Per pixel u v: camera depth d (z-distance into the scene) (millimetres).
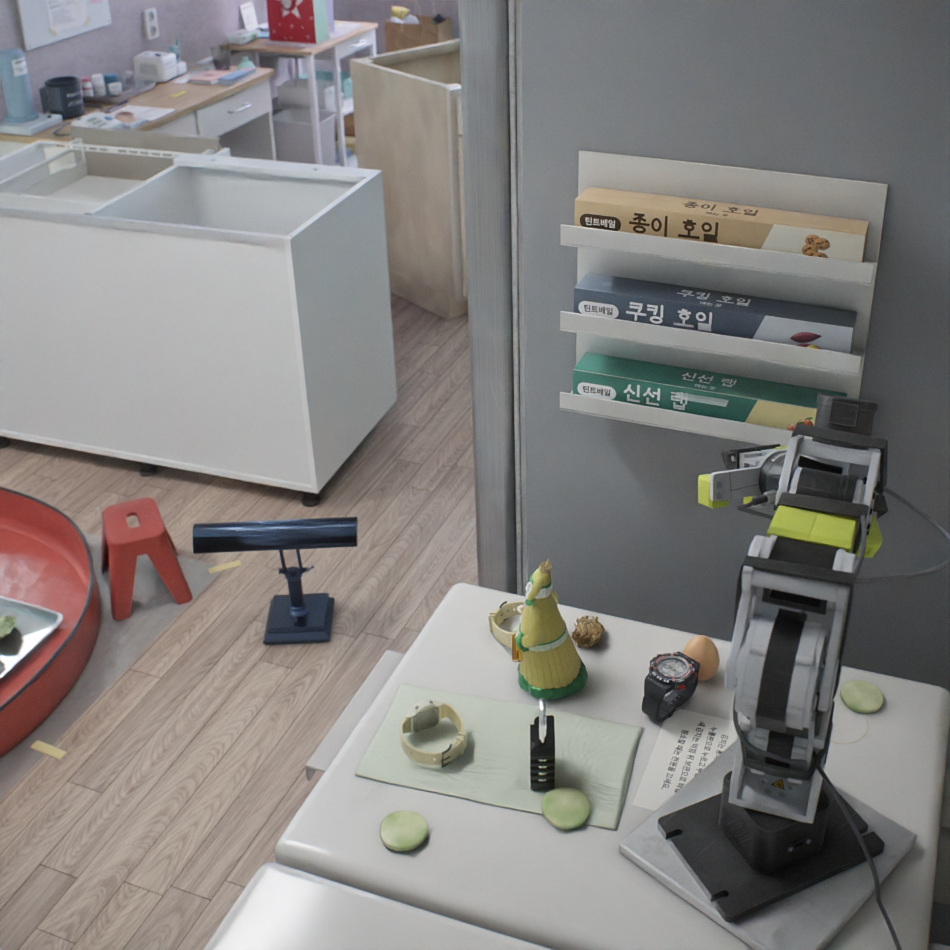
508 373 1516
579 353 1458
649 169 1320
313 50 5131
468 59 1336
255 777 2463
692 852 1108
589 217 1315
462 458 3581
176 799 2406
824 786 1179
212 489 3428
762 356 1309
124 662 2771
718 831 1130
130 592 2899
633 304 1346
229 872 2247
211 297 3085
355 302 3345
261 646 2828
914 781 1214
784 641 882
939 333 1298
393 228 4508
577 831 1160
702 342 1326
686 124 1287
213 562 3120
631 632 1425
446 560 3134
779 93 1238
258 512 3326
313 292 3085
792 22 1201
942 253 1257
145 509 2979
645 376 1395
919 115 1200
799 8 1192
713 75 1253
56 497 3386
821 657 890
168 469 3522
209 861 2269
